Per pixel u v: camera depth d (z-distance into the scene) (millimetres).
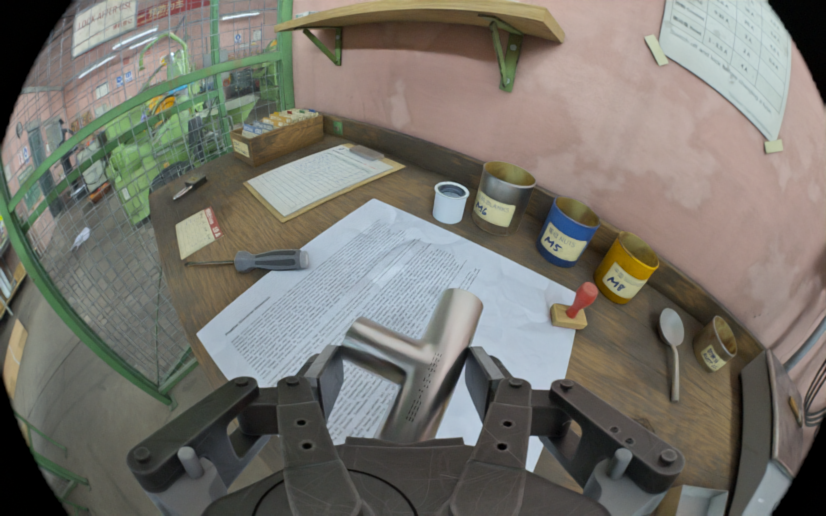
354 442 57
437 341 119
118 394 627
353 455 51
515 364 263
